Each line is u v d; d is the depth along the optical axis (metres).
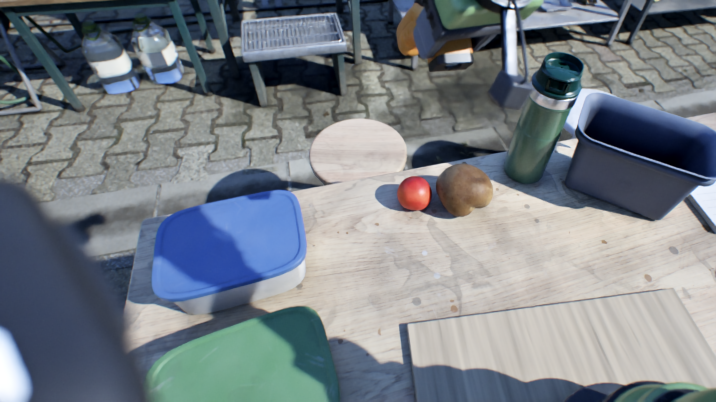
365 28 2.563
